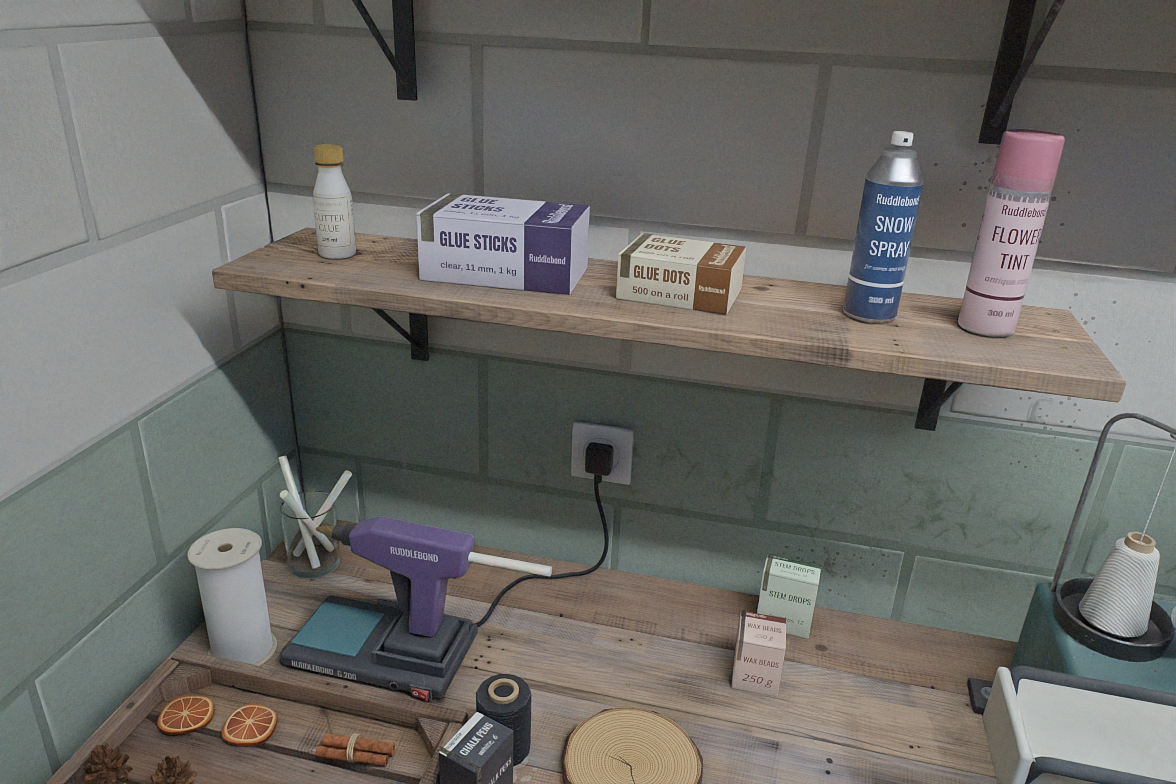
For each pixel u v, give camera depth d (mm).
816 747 961
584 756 912
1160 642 870
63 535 887
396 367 1212
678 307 898
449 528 1306
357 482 1315
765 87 951
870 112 936
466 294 911
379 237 1094
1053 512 1073
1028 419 1032
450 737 899
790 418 1104
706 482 1171
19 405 813
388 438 1266
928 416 1030
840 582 1186
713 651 1094
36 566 858
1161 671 865
